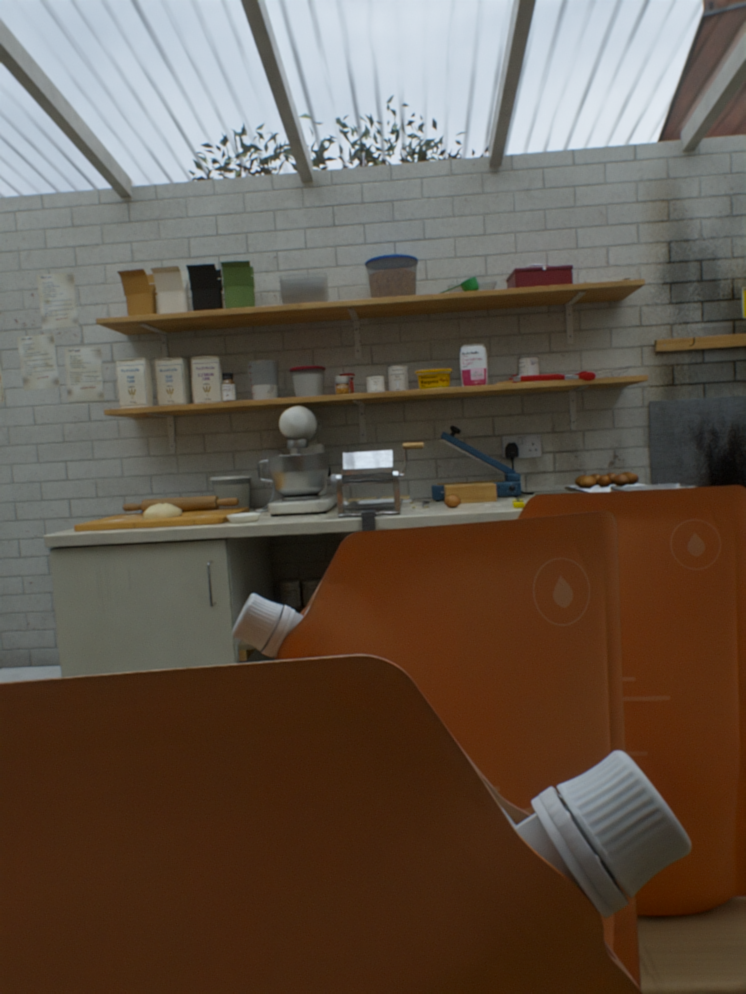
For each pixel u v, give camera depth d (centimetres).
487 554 23.0
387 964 8.8
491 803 9.0
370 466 210.7
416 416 259.6
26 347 265.9
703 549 31.4
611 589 24.5
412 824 9.1
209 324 251.5
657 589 31.3
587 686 23.7
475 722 22.1
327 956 8.8
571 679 23.3
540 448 254.6
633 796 8.9
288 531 202.7
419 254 255.1
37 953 8.4
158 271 245.2
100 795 8.8
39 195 261.3
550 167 250.2
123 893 8.6
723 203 247.8
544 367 255.6
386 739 9.1
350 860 9.0
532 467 258.6
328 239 256.5
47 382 266.4
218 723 8.9
